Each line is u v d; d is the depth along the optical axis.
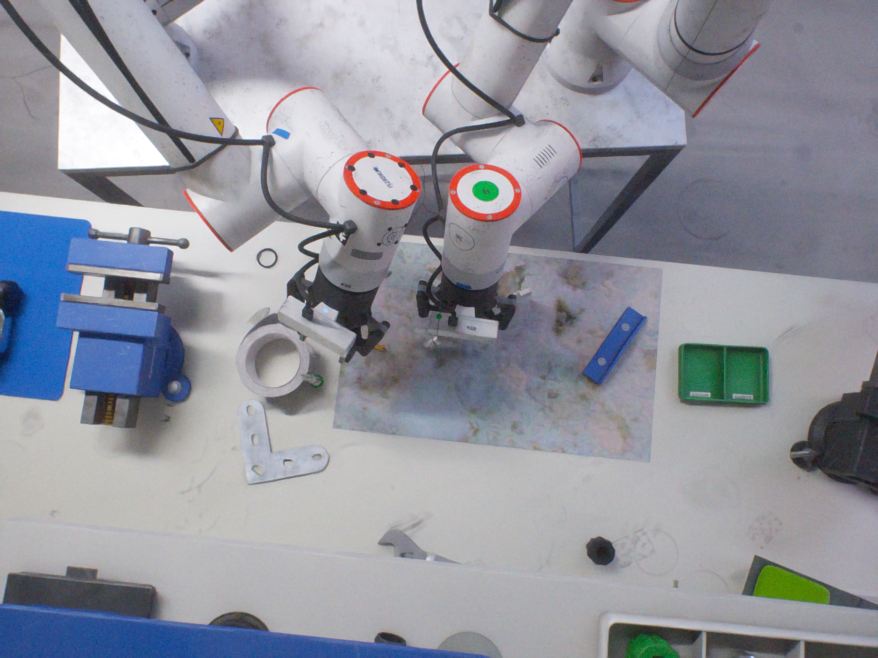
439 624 0.545
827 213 2.017
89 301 0.909
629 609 0.547
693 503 1.008
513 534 1.001
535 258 1.052
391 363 1.031
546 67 1.079
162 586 0.547
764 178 2.029
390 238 0.702
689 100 0.905
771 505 1.009
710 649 0.540
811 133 2.048
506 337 1.036
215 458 1.013
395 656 0.215
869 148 2.043
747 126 2.049
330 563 0.550
